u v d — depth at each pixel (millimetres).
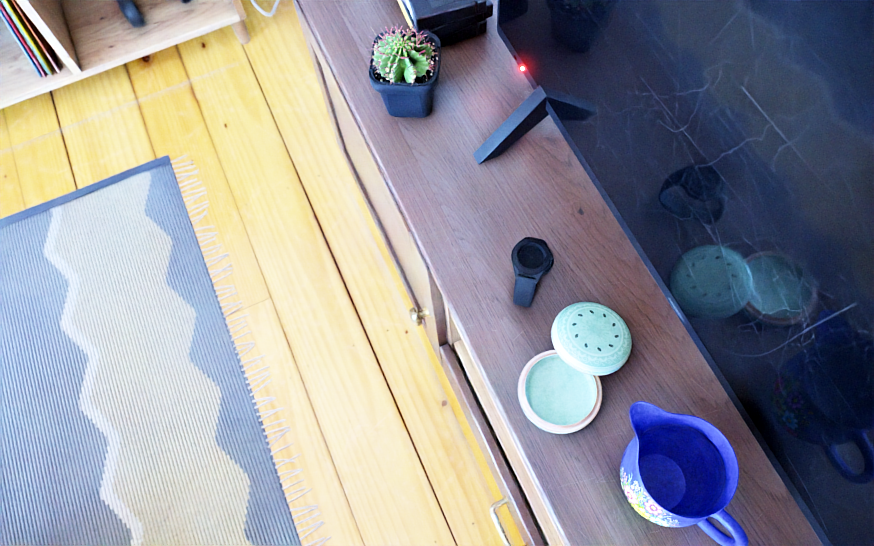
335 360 1427
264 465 1344
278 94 1709
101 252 1543
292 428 1374
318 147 1641
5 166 1653
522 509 1069
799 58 450
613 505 764
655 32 593
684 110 599
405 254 1154
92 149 1663
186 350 1443
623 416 803
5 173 1645
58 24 1597
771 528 748
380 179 982
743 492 764
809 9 426
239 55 1764
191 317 1473
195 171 1623
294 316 1470
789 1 438
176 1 1701
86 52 1646
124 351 1446
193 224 1565
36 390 1420
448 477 1325
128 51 1642
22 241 1562
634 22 618
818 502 653
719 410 801
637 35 622
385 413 1379
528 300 819
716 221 623
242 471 1339
